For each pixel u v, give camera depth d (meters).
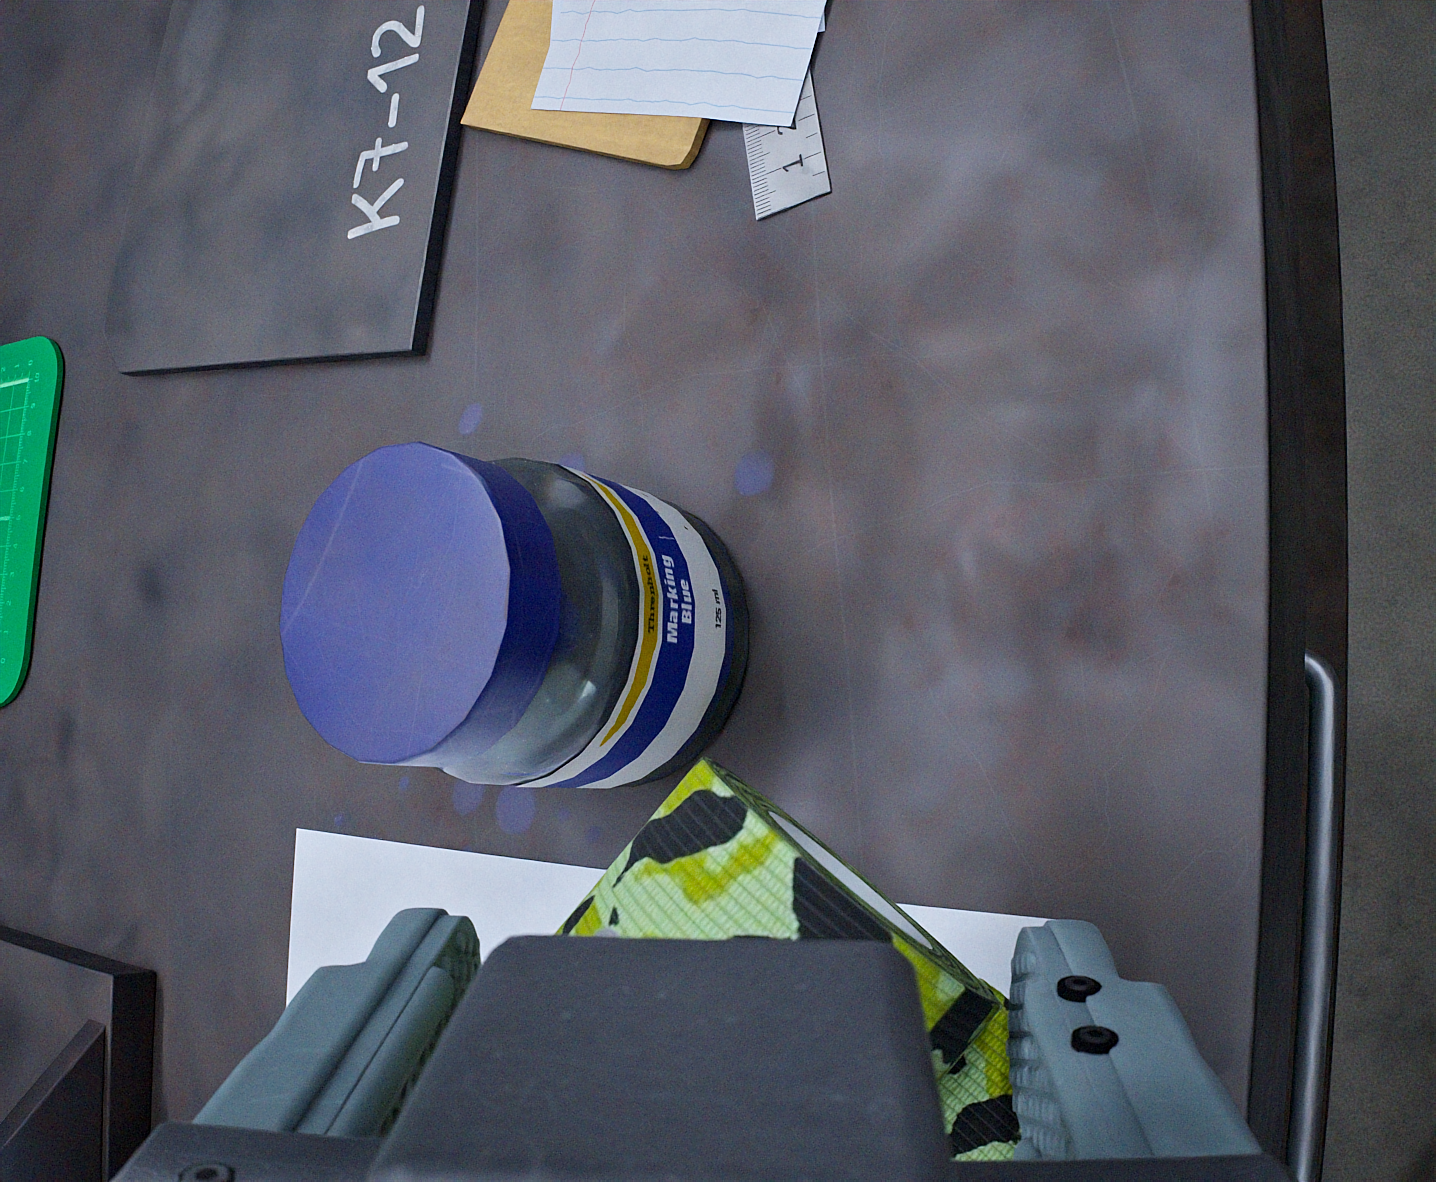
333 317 0.373
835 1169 0.069
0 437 0.468
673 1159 0.070
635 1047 0.082
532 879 0.317
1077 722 0.256
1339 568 0.823
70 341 0.456
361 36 0.385
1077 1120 0.134
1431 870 0.953
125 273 0.433
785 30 0.309
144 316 0.423
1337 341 0.839
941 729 0.270
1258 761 0.237
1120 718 0.252
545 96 0.344
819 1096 0.076
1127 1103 0.135
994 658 0.267
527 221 0.347
